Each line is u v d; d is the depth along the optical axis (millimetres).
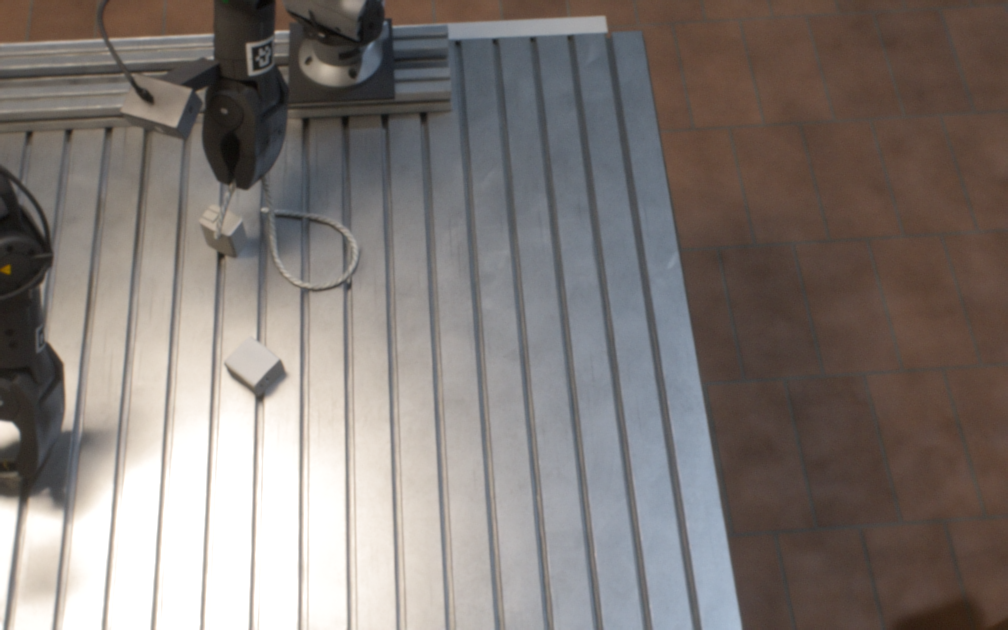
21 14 2711
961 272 2378
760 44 2659
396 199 1598
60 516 1390
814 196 2466
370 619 1331
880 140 2533
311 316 1514
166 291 1532
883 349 2298
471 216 1599
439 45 1670
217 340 1512
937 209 2449
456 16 2702
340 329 1505
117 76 1680
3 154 1636
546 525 1382
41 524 1385
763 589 2077
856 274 2377
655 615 1332
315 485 1406
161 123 1300
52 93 1633
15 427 1443
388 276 1555
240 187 1468
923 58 2638
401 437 1435
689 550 1369
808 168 2499
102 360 1486
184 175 1633
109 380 1473
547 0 2724
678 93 2595
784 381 2266
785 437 2212
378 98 1621
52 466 1419
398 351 1490
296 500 1398
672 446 1436
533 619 1331
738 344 2304
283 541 1374
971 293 2355
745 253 2401
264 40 1378
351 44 1562
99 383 1471
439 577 1354
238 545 1372
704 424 1441
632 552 1366
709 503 1394
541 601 1340
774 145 2528
